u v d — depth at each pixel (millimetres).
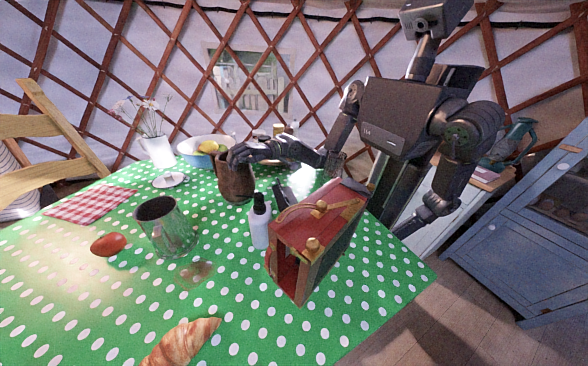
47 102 643
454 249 1206
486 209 1409
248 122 1782
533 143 758
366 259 461
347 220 282
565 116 960
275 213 577
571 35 837
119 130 1623
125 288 352
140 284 362
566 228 748
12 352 258
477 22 963
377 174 853
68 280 352
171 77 1498
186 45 1381
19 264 367
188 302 344
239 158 394
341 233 288
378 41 1238
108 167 1750
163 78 1459
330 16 1233
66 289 338
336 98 1559
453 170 465
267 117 1787
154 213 412
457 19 375
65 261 384
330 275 418
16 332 277
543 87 964
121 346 279
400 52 1228
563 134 990
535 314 894
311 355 294
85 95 1366
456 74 494
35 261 376
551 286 828
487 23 953
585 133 656
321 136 1811
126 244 435
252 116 1787
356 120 713
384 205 850
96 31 1206
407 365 804
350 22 1222
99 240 376
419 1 380
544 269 839
